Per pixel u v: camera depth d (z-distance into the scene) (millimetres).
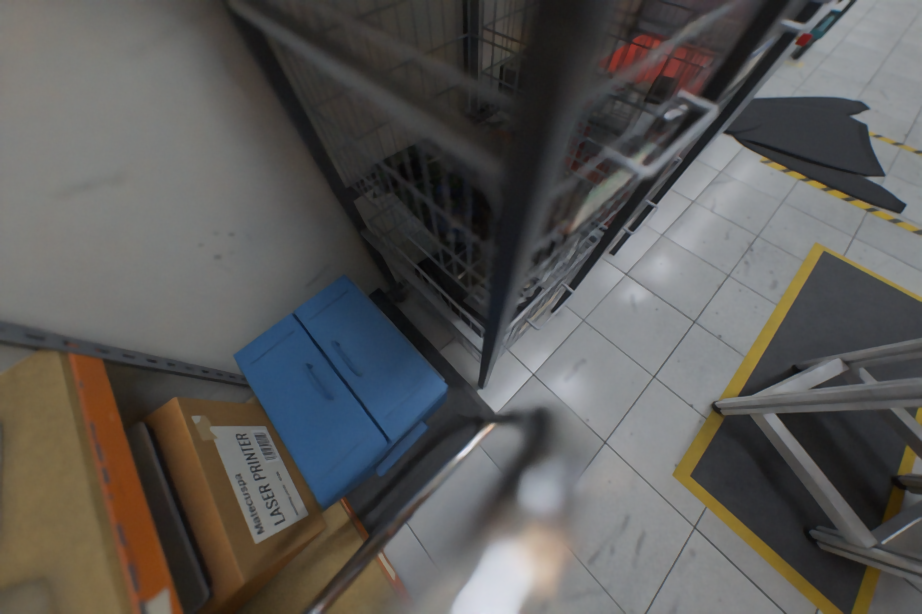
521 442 81
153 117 334
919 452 673
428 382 529
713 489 746
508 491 65
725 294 1012
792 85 1615
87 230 358
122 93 305
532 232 170
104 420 366
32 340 358
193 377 611
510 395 877
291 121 427
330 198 581
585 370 905
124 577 278
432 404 520
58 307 387
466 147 155
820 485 630
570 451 79
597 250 639
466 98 172
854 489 735
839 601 640
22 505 299
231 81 361
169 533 428
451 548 57
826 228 1135
